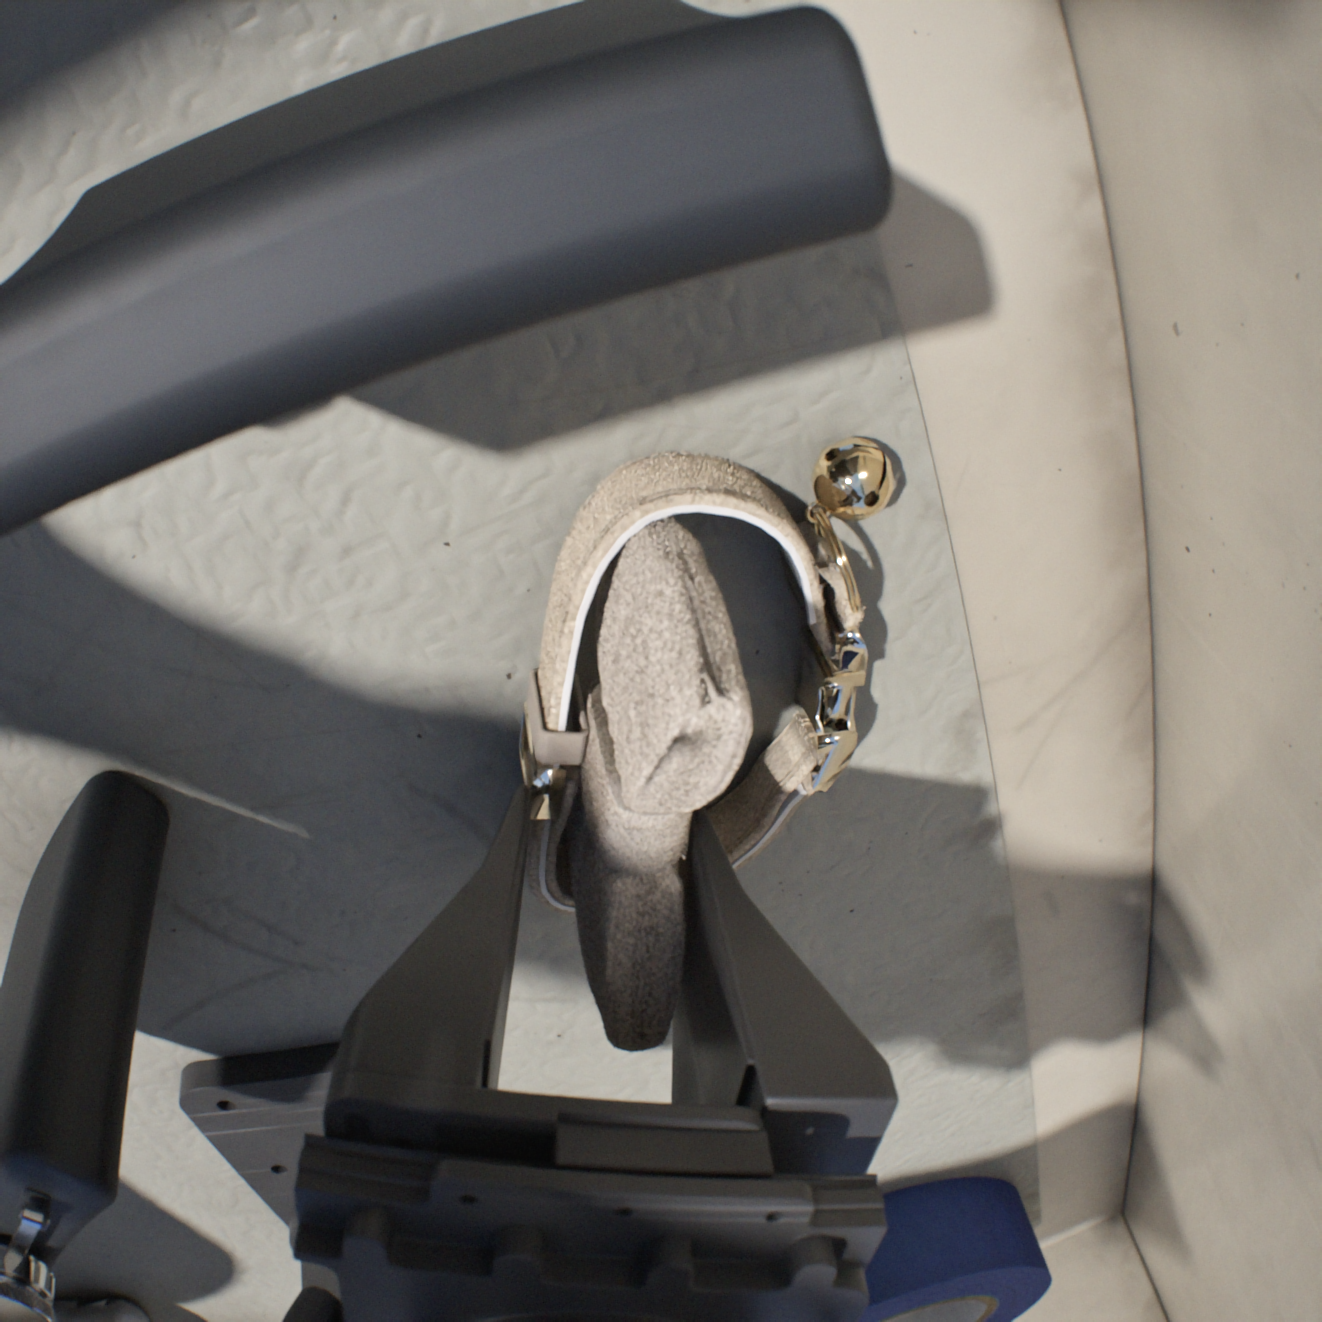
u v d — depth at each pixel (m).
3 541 0.186
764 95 0.081
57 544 0.189
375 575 0.206
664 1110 0.141
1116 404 0.213
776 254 0.091
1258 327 0.153
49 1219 0.146
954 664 0.244
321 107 0.134
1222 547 0.199
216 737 0.221
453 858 0.251
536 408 0.193
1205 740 0.241
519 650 0.222
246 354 0.085
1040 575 0.235
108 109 0.147
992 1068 0.357
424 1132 0.137
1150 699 0.265
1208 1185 0.330
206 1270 0.367
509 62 0.119
